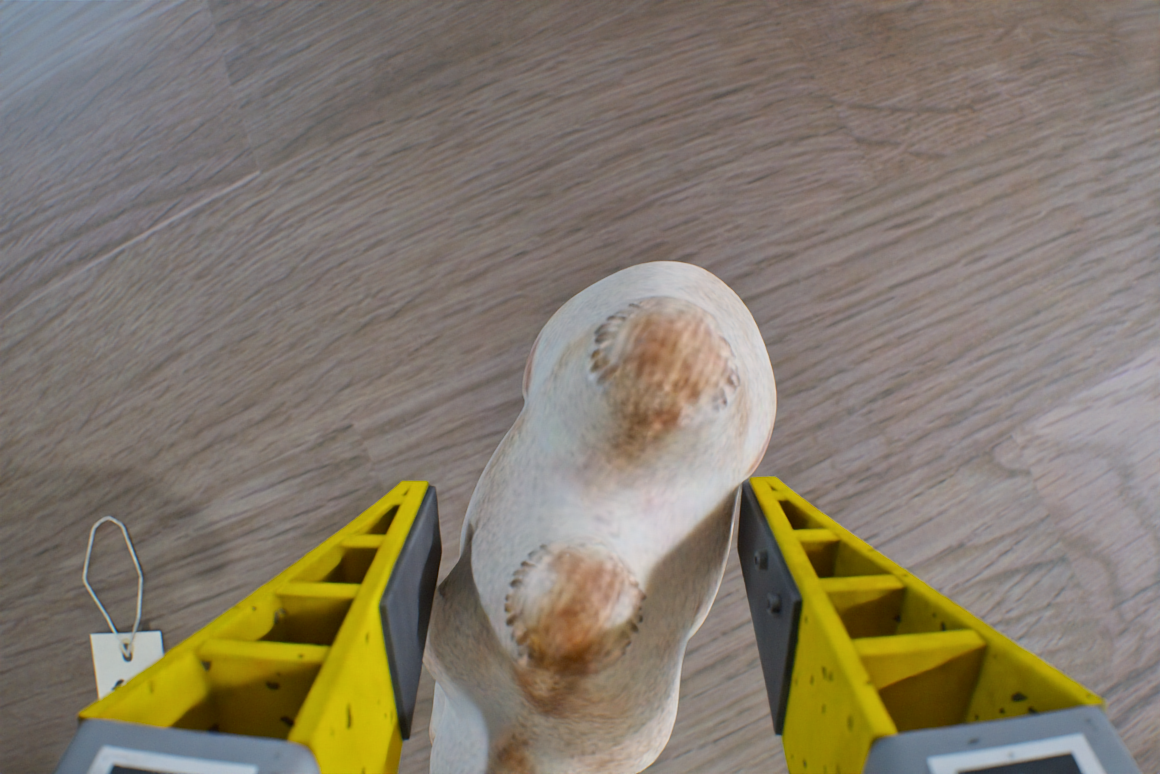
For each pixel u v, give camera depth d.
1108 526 0.248
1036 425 0.255
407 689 0.103
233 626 0.088
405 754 0.237
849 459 0.253
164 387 0.257
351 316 0.261
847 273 0.264
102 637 0.241
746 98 0.275
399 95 0.275
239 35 0.281
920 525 0.249
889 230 0.266
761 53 0.278
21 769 0.232
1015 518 0.249
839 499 0.251
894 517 0.250
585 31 0.280
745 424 0.124
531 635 0.104
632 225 0.266
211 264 0.265
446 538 0.249
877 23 0.282
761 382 0.131
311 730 0.070
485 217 0.267
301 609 0.095
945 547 0.248
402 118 0.274
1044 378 0.257
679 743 0.238
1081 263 0.265
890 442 0.254
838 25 0.281
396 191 0.269
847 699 0.076
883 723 0.070
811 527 0.115
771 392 0.136
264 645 0.083
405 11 0.282
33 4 0.288
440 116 0.274
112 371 0.258
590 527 0.114
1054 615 0.243
